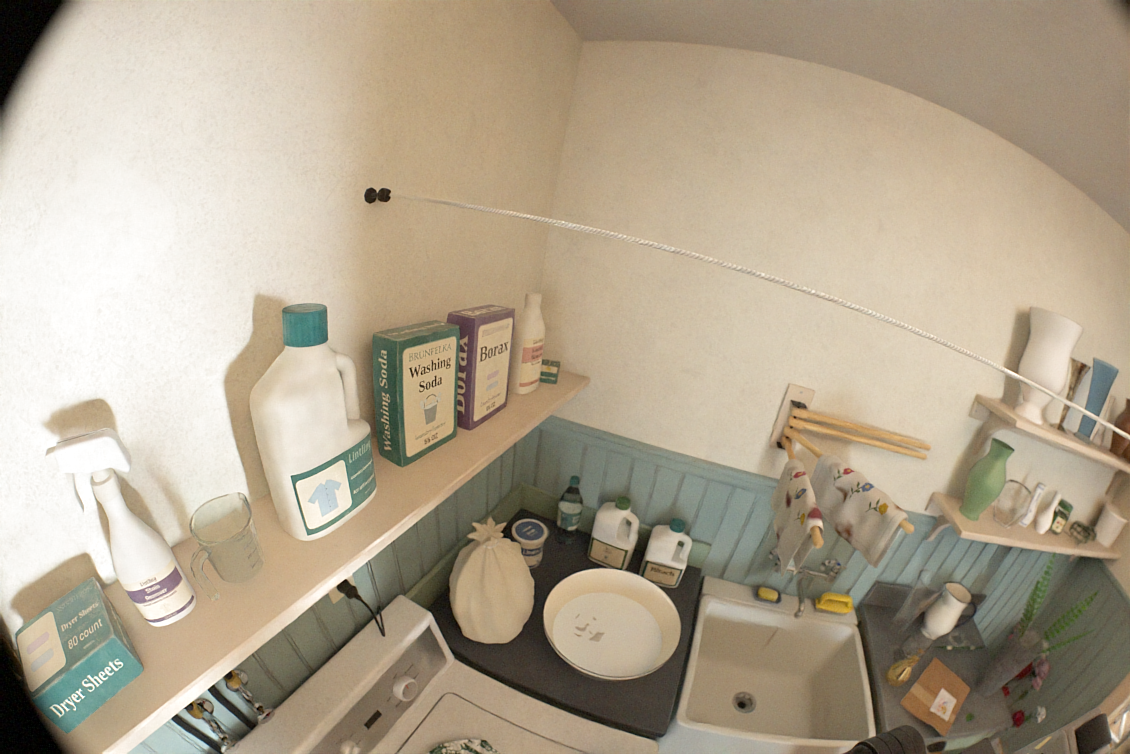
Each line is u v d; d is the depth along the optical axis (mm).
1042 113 349
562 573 1135
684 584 1152
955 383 824
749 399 1054
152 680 113
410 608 720
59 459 92
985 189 647
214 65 188
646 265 1052
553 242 1121
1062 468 685
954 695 588
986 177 634
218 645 201
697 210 966
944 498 865
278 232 376
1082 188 443
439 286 736
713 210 952
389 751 484
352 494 443
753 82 810
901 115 690
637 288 1078
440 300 751
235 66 214
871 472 976
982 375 783
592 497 1314
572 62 906
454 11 473
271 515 398
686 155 932
